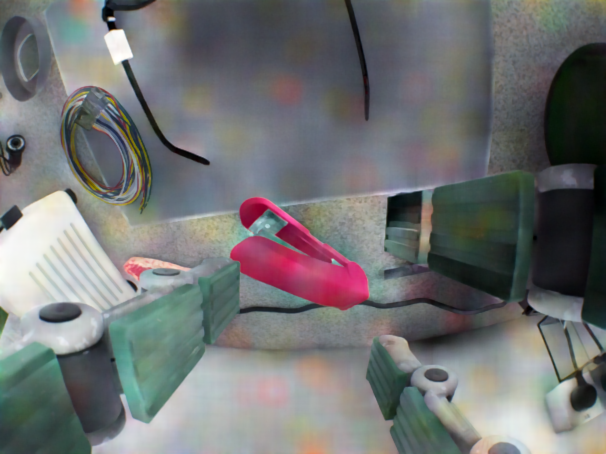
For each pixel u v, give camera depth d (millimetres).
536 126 154
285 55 147
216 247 261
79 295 213
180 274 62
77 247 221
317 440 276
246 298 311
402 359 75
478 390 273
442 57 137
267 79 158
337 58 147
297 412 315
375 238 240
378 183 202
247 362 395
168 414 318
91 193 218
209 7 124
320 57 147
